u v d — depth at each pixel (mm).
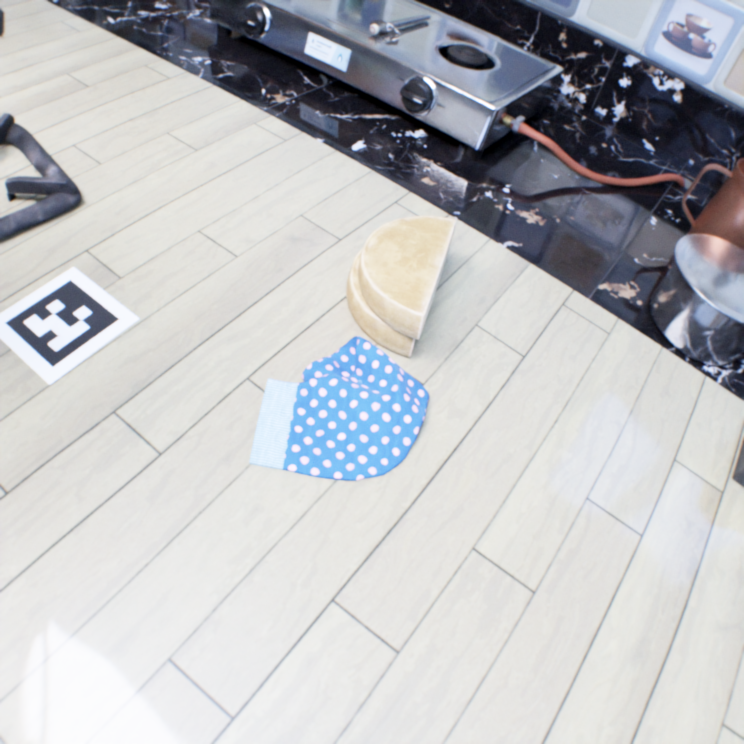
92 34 789
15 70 699
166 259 529
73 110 658
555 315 572
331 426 447
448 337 528
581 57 1144
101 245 526
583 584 404
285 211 598
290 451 429
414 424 449
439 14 1110
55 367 438
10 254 501
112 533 369
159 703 313
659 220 960
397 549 399
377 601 374
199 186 601
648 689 362
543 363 529
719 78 1015
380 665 349
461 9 1238
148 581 355
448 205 867
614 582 408
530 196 924
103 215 552
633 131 1166
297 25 991
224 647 340
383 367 459
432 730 329
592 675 364
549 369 526
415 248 508
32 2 835
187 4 1197
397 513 415
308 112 969
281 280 536
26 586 337
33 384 425
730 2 933
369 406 444
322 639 353
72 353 449
